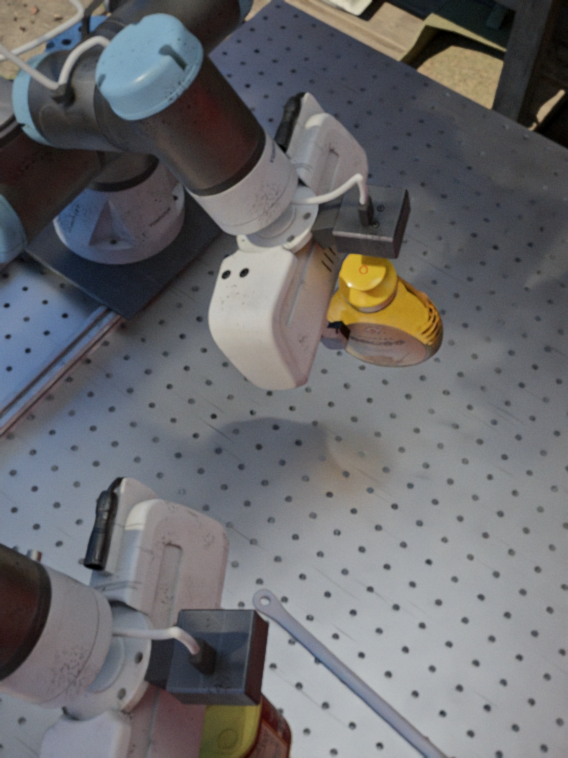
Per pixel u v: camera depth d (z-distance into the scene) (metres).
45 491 0.951
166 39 0.623
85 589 0.547
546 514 0.957
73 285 1.066
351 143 0.804
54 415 0.990
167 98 0.628
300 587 0.913
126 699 0.553
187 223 1.078
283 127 0.759
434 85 1.228
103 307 1.029
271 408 1.002
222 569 0.642
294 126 0.771
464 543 0.940
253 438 0.985
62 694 0.531
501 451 0.988
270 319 0.702
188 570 0.618
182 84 0.628
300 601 0.907
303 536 0.938
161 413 0.995
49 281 1.068
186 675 0.533
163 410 0.997
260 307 0.706
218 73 0.654
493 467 0.979
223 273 0.739
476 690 0.874
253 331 0.709
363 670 0.879
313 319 0.757
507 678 0.880
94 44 0.693
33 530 0.931
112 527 0.602
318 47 1.258
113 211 1.008
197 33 0.741
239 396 1.008
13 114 0.831
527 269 1.097
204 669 0.524
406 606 0.908
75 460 0.967
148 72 0.617
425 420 1.002
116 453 0.973
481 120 1.203
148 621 0.575
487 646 0.893
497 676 0.880
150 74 0.617
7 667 0.507
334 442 0.986
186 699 0.540
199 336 1.041
